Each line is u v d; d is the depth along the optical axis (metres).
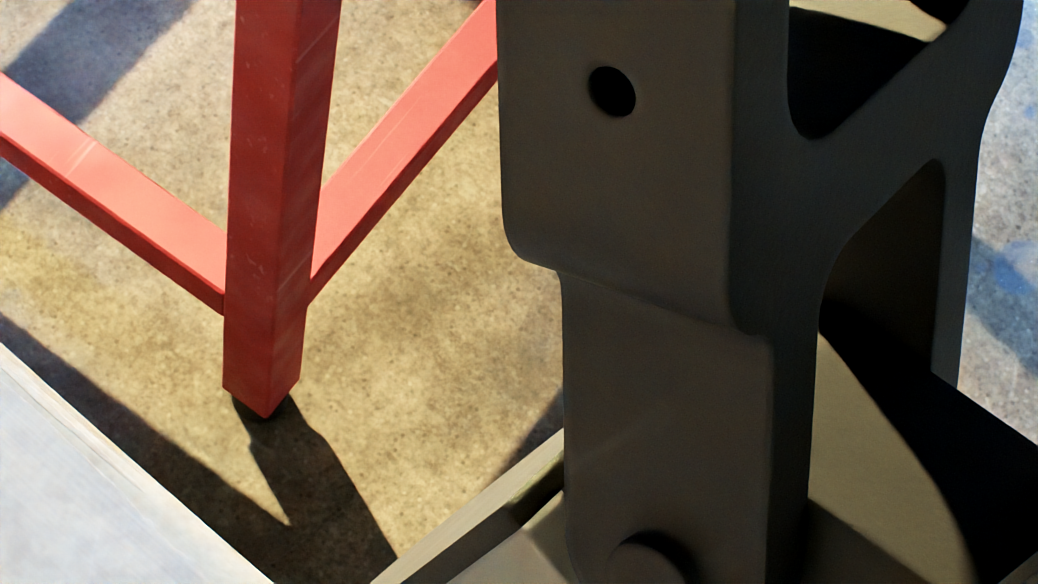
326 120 0.998
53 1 1.361
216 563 0.275
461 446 1.276
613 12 0.100
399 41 1.379
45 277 1.286
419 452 1.271
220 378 1.274
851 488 0.121
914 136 0.118
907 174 0.118
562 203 0.106
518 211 0.108
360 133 1.349
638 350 0.115
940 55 0.118
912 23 0.118
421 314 1.306
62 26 1.355
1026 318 1.354
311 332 1.293
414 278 1.315
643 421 0.117
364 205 1.178
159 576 0.273
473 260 1.324
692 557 0.120
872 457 0.123
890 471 0.123
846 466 0.122
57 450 0.278
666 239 0.104
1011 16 0.126
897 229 0.127
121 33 1.358
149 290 1.291
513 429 1.284
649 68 0.100
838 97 0.111
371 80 1.365
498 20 0.103
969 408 0.128
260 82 0.941
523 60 0.104
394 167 1.190
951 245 0.127
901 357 0.130
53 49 1.347
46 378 1.261
